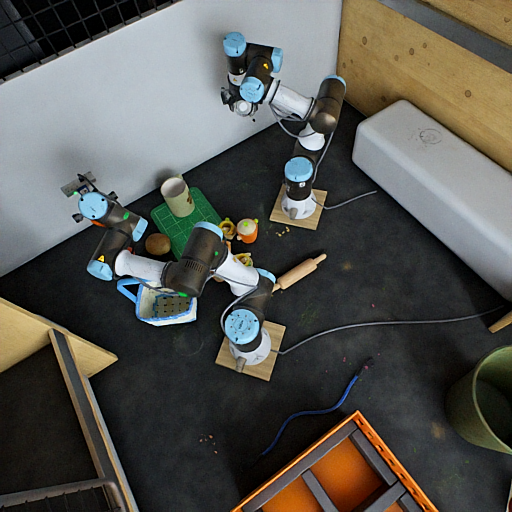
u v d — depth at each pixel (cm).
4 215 116.0
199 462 96.5
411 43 112.0
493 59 92.0
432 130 115.9
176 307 118.8
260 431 98.4
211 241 81.3
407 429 94.3
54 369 82.4
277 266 121.8
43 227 128.0
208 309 117.4
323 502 81.1
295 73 139.7
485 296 108.4
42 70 91.8
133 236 87.1
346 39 135.4
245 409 101.6
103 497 68.9
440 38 102.8
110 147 119.4
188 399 104.7
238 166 145.1
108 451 72.9
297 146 118.3
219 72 121.0
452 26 96.5
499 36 89.1
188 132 132.7
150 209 140.1
